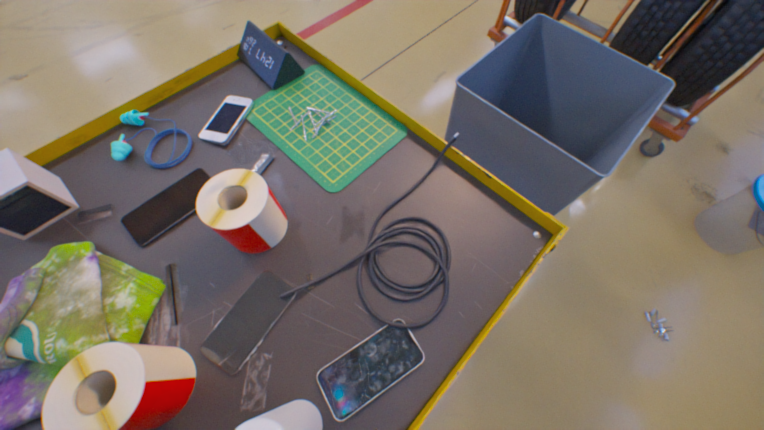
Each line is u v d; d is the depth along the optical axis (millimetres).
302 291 486
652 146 1520
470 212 559
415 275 504
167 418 393
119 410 323
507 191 557
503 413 1059
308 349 449
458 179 590
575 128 1123
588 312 1221
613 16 2127
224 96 666
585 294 1253
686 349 1172
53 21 1903
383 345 448
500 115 780
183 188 551
